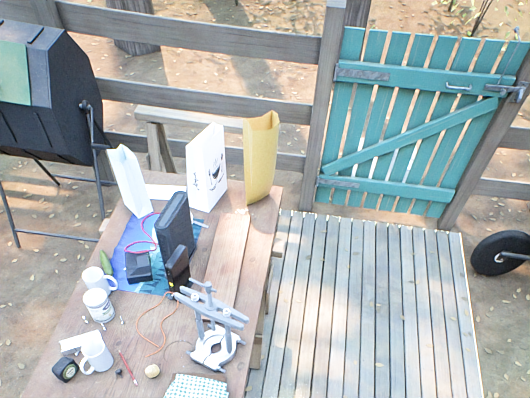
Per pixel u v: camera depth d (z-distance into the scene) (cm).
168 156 250.5
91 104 221.2
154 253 161.5
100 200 238.8
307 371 228.6
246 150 158.7
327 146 253.9
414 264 274.2
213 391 128.2
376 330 244.8
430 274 269.6
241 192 183.1
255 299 152.4
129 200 167.1
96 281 141.6
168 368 136.3
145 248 163.2
